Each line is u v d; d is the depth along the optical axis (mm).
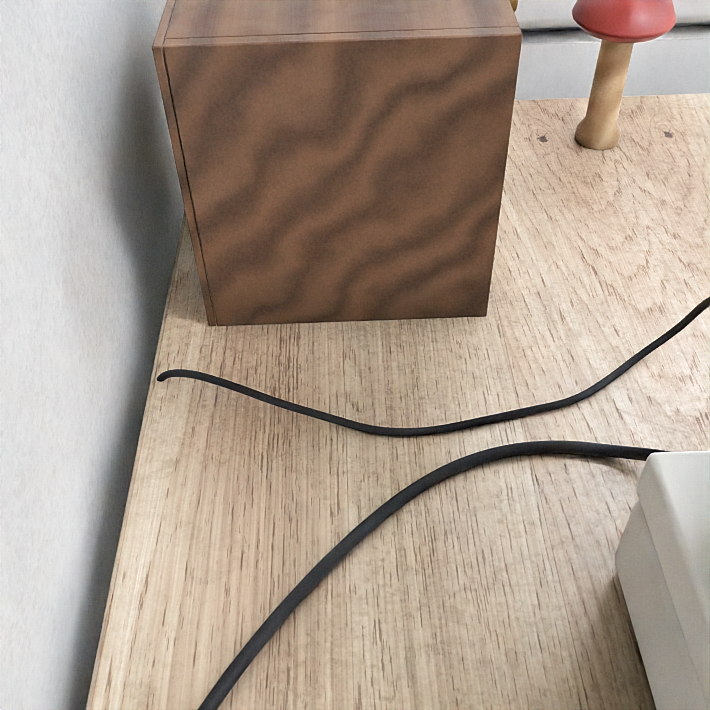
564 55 710
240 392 437
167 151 633
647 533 325
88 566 411
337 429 439
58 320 381
